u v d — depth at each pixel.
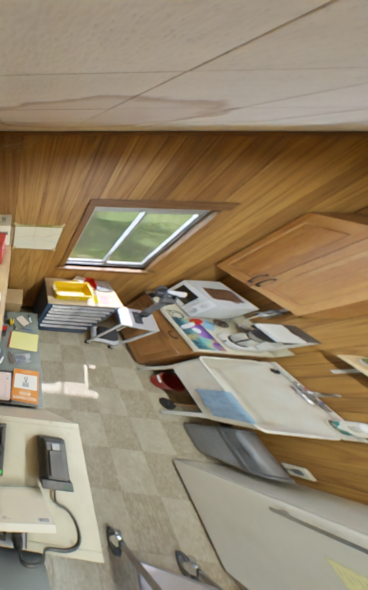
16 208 1.266
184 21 0.125
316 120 0.516
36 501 0.496
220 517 1.076
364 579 0.656
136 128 0.738
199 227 1.267
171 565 1.061
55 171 1.033
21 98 0.318
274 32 0.136
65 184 1.092
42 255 1.673
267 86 0.251
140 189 1.078
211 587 0.875
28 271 1.916
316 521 0.764
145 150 0.910
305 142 0.830
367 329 1.004
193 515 1.207
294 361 1.242
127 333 2.194
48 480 0.550
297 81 0.232
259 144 0.850
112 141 0.890
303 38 0.143
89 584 1.013
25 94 0.295
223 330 1.503
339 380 1.069
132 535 1.143
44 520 0.424
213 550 1.101
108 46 0.156
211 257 1.505
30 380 1.291
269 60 0.178
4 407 1.067
